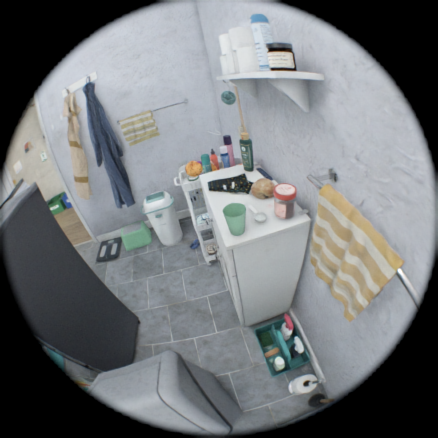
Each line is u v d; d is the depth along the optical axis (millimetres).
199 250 1760
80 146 1283
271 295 919
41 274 529
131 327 1124
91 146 1461
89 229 1917
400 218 278
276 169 879
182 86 1393
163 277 1582
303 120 543
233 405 630
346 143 397
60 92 1038
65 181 1547
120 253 1871
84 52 898
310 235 728
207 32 1014
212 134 1712
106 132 1376
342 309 557
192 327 1211
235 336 1120
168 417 251
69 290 683
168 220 1687
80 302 735
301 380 648
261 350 928
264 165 1009
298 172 694
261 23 348
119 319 1022
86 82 1051
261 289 854
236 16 556
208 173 1040
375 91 232
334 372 590
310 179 488
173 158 1757
